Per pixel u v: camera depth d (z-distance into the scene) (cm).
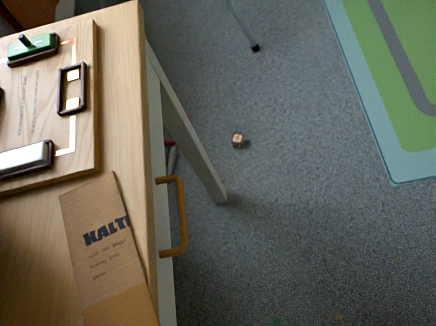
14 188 45.7
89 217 42.6
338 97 126.9
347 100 125.7
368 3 141.2
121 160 45.6
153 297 38.3
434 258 99.6
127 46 53.9
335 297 100.6
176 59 149.9
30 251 42.8
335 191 113.1
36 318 39.2
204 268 111.3
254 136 127.2
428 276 98.1
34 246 43.0
